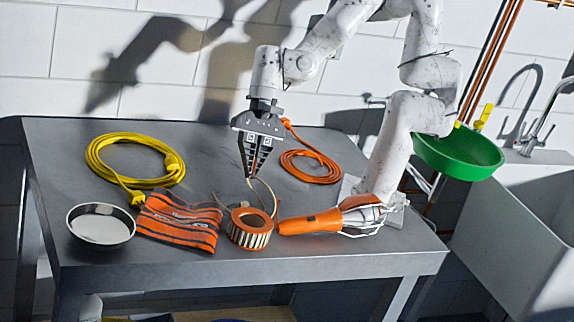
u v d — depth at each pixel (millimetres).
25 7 1761
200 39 1969
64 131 1907
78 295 1585
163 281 1589
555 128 2648
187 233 1628
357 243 1773
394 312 1996
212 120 2145
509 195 2315
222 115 2145
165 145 1928
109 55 1913
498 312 3035
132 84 1988
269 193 1875
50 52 1855
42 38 1824
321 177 1993
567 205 2724
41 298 2359
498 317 3036
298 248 1701
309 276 1732
